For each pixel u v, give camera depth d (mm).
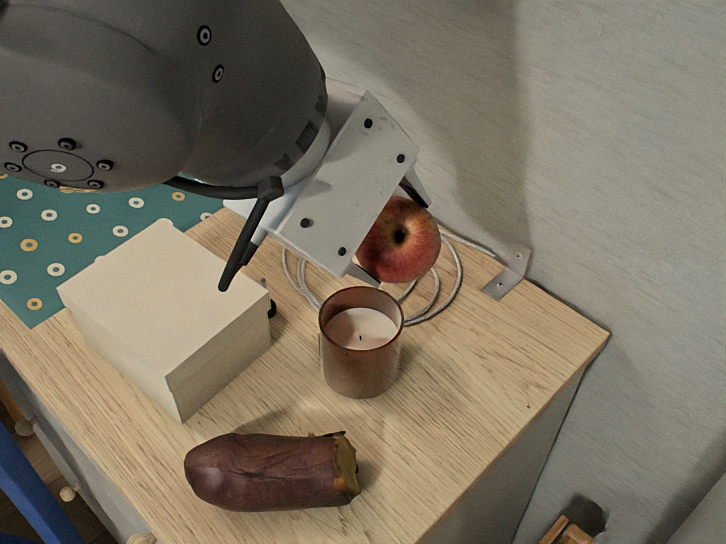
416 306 761
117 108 262
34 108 254
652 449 817
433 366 707
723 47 522
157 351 610
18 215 850
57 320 741
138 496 609
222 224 844
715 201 593
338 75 866
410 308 759
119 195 877
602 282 734
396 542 585
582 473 944
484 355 718
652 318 711
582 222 710
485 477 709
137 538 676
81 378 692
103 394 679
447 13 692
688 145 583
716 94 544
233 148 350
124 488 614
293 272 793
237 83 321
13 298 760
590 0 577
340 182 430
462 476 627
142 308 643
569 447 933
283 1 866
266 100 341
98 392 681
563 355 719
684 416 752
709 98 550
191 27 279
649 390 769
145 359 604
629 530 936
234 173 368
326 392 685
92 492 1140
